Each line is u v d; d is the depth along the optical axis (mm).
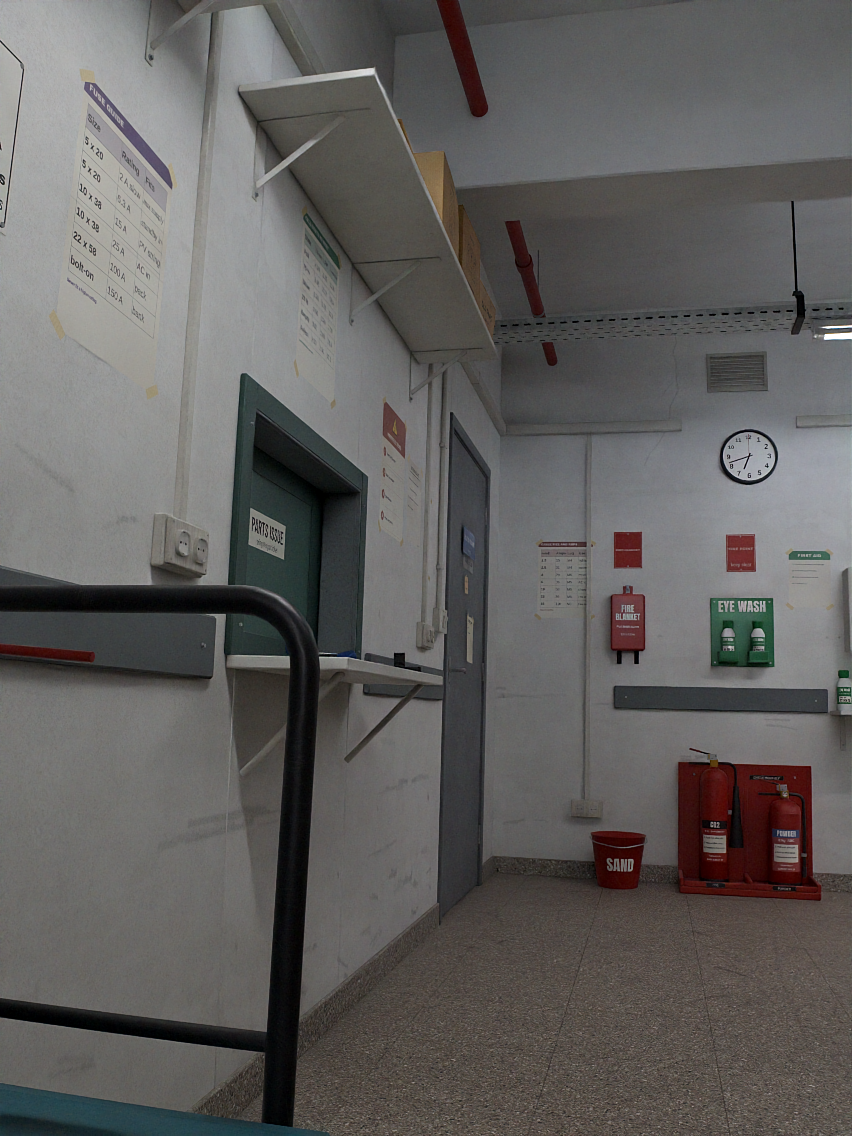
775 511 5226
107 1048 1542
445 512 4130
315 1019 2465
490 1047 2476
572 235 4732
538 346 5657
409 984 3043
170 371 1772
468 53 2912
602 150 3103
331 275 2665
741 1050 2482
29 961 1350
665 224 4590
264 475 2486
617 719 5251
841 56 2974
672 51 3100
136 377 1651
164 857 1739
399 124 2183
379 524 3128
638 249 4850
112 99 1570
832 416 5194
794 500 5212
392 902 3265
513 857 5251
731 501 5285
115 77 1578
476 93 3096
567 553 5442
